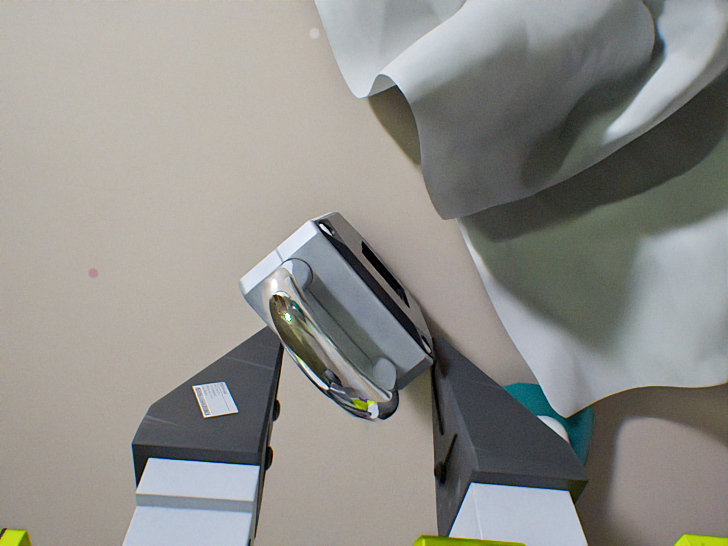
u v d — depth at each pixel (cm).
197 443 11.4
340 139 22.2
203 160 22.3
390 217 22.6
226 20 21.7
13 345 23.3
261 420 12.3
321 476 24.0
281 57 21.8
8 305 23.0
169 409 12.2
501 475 12.0
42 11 21.6
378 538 24.4
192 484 11.1
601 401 23.6
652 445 23.9
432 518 24.3
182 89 22.0
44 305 23.1
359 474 24.0
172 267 22.9
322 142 22.2
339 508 24.2
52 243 22.7
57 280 22.9
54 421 23.7
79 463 23.9
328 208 22.6
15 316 23.1
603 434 23.8
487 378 15.7
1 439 23.8
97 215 22.6
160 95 22.0
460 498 12.7
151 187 22.5
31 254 22.8
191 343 23.3
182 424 11.8
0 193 22.5
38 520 24.2
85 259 22.8
